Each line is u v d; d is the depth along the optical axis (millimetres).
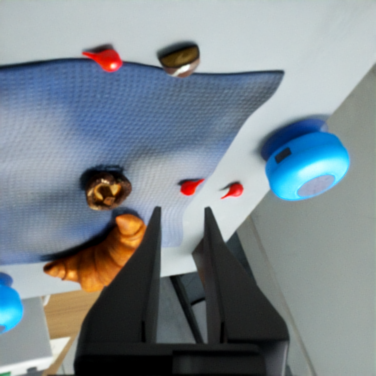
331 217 2297
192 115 499
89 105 445
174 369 175
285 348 186
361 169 2137
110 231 639
